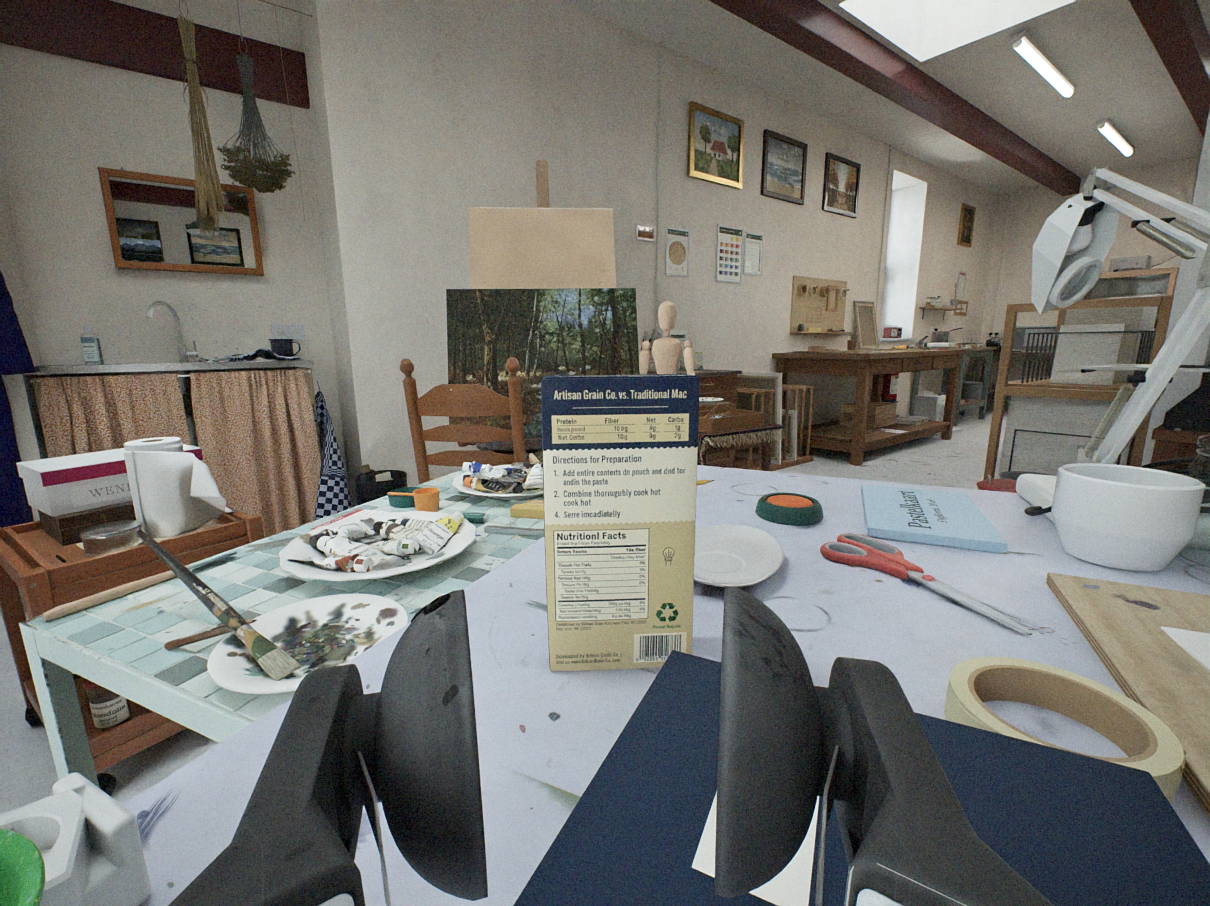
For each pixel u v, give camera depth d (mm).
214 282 2551
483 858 59
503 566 561
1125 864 193
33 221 2164
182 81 2366
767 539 590
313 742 59
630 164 3431
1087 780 230
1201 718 304
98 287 2311
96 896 206
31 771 1235
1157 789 225
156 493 1248
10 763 1260
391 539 697
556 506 351
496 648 409
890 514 670
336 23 2362
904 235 6093
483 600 487
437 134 2693
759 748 60
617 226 3445
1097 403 2613
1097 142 5223
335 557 613
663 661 379
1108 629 399
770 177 4247
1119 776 232
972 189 6560
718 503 771
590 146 3234
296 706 66
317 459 2495
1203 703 316
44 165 2158
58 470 1230
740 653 65
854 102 4299
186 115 2397
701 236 3908
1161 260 5954
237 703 410
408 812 61
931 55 3622
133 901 217
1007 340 2748
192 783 284
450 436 1641
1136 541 507
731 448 2390
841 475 3880
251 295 2647
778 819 60
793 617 448
